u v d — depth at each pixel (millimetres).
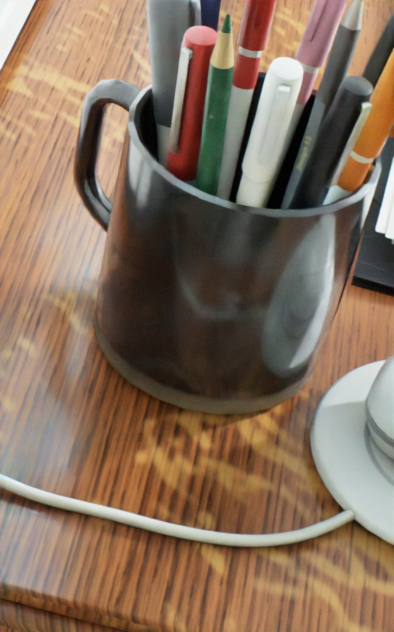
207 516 473
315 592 449
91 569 450
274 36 748
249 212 457
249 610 441
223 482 486
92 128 550
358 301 574
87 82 692
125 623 436
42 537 459
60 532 461
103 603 439
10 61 701
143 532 464
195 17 485
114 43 725
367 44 751
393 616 442
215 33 444
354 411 508
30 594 440
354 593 449
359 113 435
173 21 483
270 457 498
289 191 528
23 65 699
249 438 505
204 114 447
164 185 470
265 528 470
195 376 500
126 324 510
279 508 478
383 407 482
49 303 556
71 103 675
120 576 448
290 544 465
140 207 484
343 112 436
